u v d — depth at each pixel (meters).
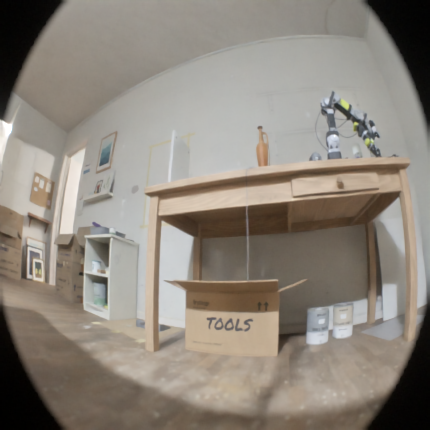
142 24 1.828
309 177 0.908
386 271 1.152
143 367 0.785
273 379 0.706
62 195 3.209
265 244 1.646
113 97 2.843
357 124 0.893
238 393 0.619
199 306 1.173
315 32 1.793
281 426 0.395
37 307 1.125
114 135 2.620
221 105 2.067
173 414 0.471
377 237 1.272
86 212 2.572
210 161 1.975
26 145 2.414
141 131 2.431
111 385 0.551
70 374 0.500
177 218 1.436
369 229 1.248
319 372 0.672
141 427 0.377
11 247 1.852
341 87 1.627
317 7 1.487
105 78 2.459
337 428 0.304
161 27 1.911
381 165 0.750
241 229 1.648
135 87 2.697
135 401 0.498
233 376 0.773
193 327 1.158
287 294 1.505
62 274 2.027
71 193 3.395
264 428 0.401
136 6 1.596
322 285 1.415
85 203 2.623
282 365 0.840
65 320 1.132
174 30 1.971
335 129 0.931
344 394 0.444
